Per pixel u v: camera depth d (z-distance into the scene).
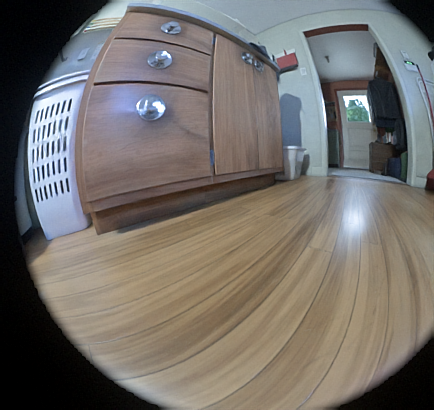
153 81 0.252
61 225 0.136
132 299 0.101
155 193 0.340
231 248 0.256
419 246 0.113
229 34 0.367
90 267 0.112
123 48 0.117
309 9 0.473
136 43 0.139
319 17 0.534
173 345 0.059
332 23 0.498
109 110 0.181
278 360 0.053
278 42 1.063
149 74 0.232
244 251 0.246
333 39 0.947
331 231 0.281
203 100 0.400
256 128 0.636
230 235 0.307
